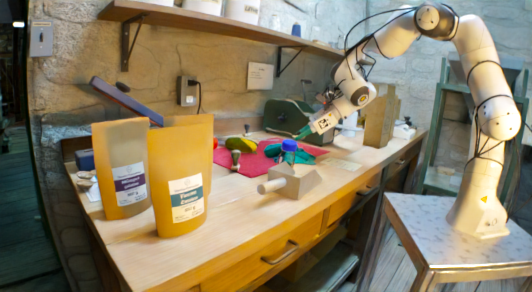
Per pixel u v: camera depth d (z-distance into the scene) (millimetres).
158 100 1072
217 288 514
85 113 843
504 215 581
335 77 969
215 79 1269
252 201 666
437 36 599
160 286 360
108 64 867
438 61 2050
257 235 520
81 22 748
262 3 1375
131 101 820
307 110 1428
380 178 1276
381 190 1336
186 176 481
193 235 497
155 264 399
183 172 477
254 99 1495
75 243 882
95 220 496
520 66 1215
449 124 2077
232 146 1052
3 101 6356
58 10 673
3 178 2312
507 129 473
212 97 1276
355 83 909
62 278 1225
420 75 2193
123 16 766
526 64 1506
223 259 457
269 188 622
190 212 492
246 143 1036
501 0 1531
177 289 387
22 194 2070
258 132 1512
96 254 860
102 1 780
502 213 579
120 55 895
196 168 501
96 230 466
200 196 509
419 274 522
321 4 1786
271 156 1011
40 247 1432
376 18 2362
